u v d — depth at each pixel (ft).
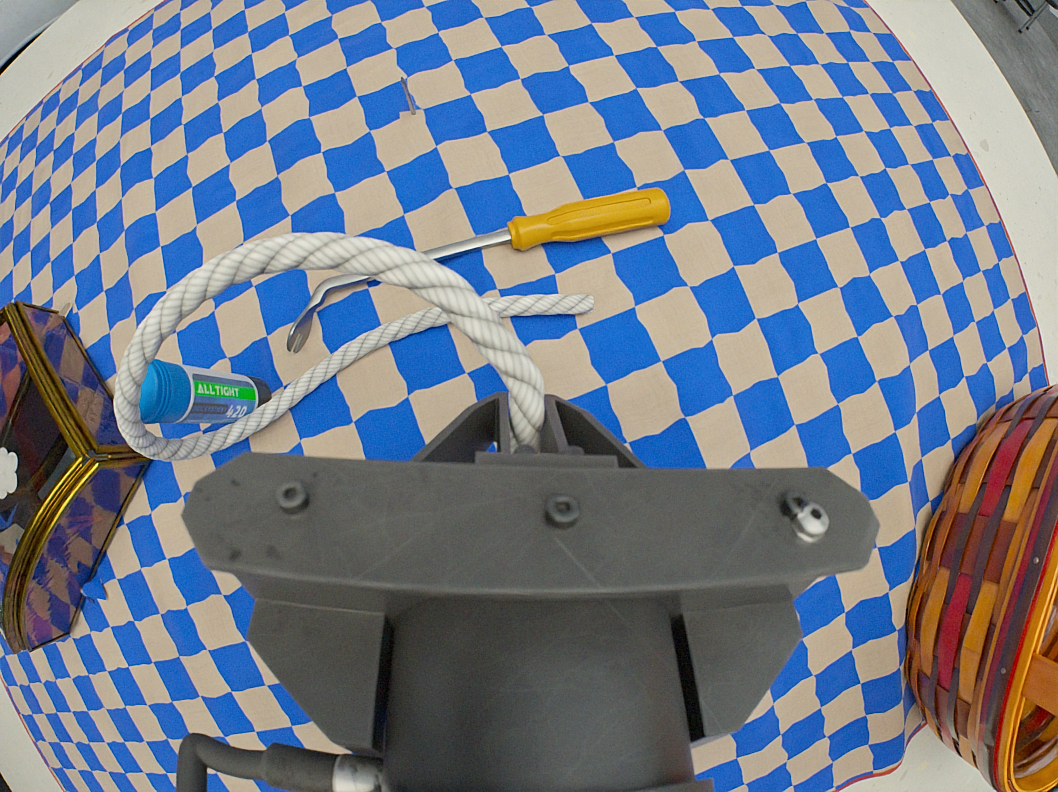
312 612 0.266
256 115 0.801
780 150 0.814
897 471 0.750
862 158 0.819
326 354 0.784
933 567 0.698
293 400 0.738
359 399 0.783
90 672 0.744
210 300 0.785
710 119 0.814
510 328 0.762
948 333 0.806
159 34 0.811
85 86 0.804
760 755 0.752
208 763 0.213
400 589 0.184
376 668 0.247
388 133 0.801
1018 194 0.835
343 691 0.233
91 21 0.818
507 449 0.342
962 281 0.813
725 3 0.830
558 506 0.215
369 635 0.261
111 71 0.805
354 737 0.214
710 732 0.229
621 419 0.788
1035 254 0.828
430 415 0.784
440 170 0.785
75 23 0.818
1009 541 0.524
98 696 0.741
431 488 0.221
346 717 0.222
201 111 0.801
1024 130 0.850
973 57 0.856
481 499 0.219
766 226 0.806
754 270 0.802
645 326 0.788
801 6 0.826
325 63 0.808
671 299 0.784
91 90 0.803
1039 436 0.551
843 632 0.778
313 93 0.803
